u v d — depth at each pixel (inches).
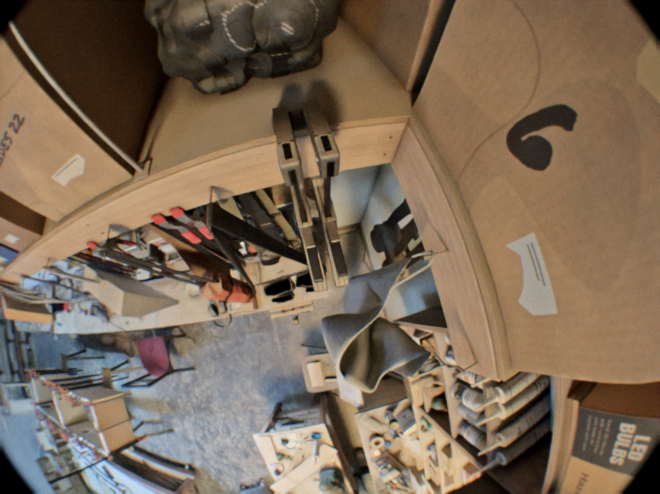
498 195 7.24
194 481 56.09
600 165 2.80
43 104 3.06
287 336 89.15
